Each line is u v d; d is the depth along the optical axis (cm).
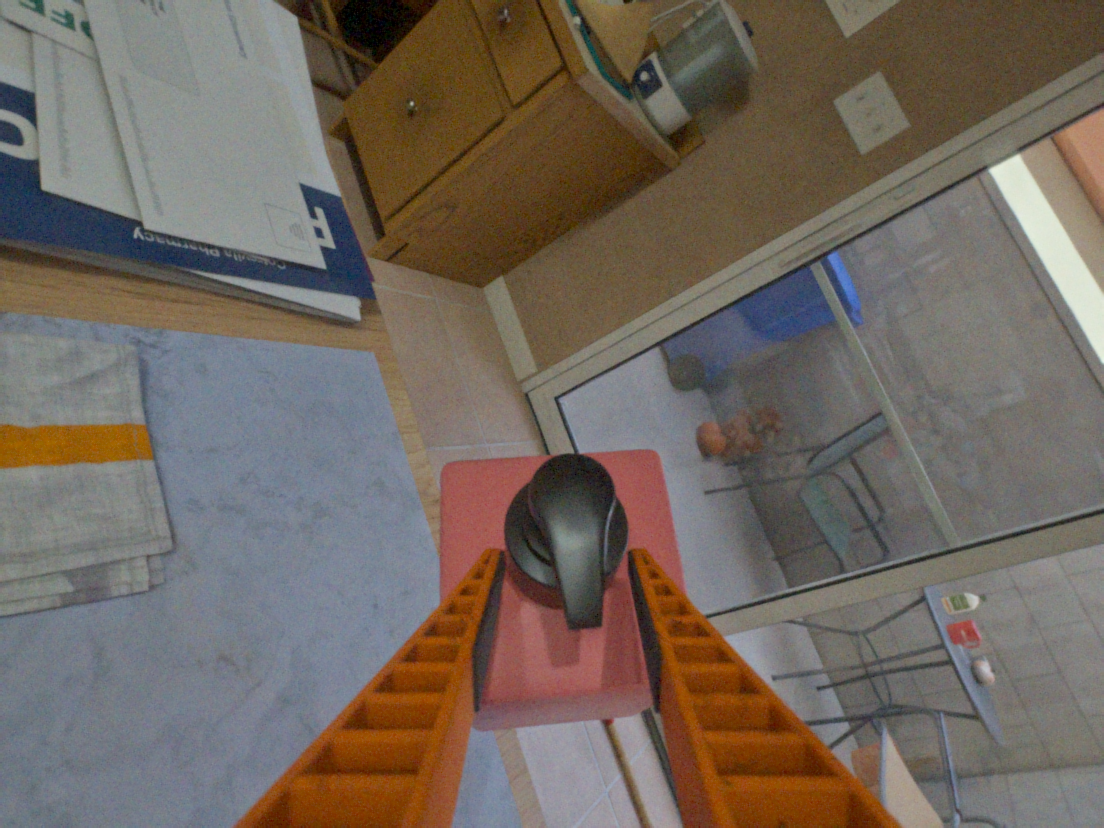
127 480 26.0
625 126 147.6
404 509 38.2
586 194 176.1
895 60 145.4
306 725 28.2
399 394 42.3
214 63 38.7
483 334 197.6
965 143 138.4
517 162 151.1
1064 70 129.3
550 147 150.2
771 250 160.6
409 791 7.7
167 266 31.5
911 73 143.7
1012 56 133.8
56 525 23.4
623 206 182.7
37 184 27.3
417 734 8.7
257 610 28.5
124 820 21.9
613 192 180.3
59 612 22.8
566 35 127.5
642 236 179.5
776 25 159.4
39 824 20.2
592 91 132.1
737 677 10.3
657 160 172.5
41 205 27.1
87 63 31.7
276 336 35.9
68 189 28.1
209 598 27.1
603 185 174.8
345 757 8.7
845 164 151.1
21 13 29.9
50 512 23.4
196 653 25.8
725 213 166.7
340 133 176.3
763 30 161.2
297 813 7.8
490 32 139.2
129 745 22.8
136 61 33.9
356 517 35.1
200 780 24.1
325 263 39.9
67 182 28.2
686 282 172.6
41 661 21.8
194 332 31.8
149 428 28.0
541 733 145.6
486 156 144.9
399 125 154.5
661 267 176.5
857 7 149.2
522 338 200.8
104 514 24.8
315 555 32.0
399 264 176.0
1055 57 130.0
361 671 31.4
